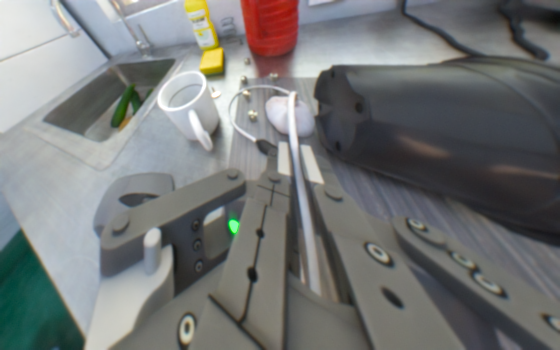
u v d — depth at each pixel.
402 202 0.119
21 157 0.342
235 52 0.419
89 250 0.160
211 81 0.342
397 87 0.095
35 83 0.591
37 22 0.611
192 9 0.416
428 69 0.101
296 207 0.062
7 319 0.665
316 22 0.409
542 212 0.067
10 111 0.528
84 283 0.141
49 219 0.202
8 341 0.613
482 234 0.098
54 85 0.642
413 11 0.311
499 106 0.075
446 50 0.215
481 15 0.246
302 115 0.169
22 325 0.636
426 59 0.214
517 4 0.240
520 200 0.071
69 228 0.185
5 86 0.523
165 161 0.216
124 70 0.720
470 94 0.082
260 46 0.338
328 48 0.303
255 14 0.251
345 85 0.122
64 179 0.249
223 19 0.476
